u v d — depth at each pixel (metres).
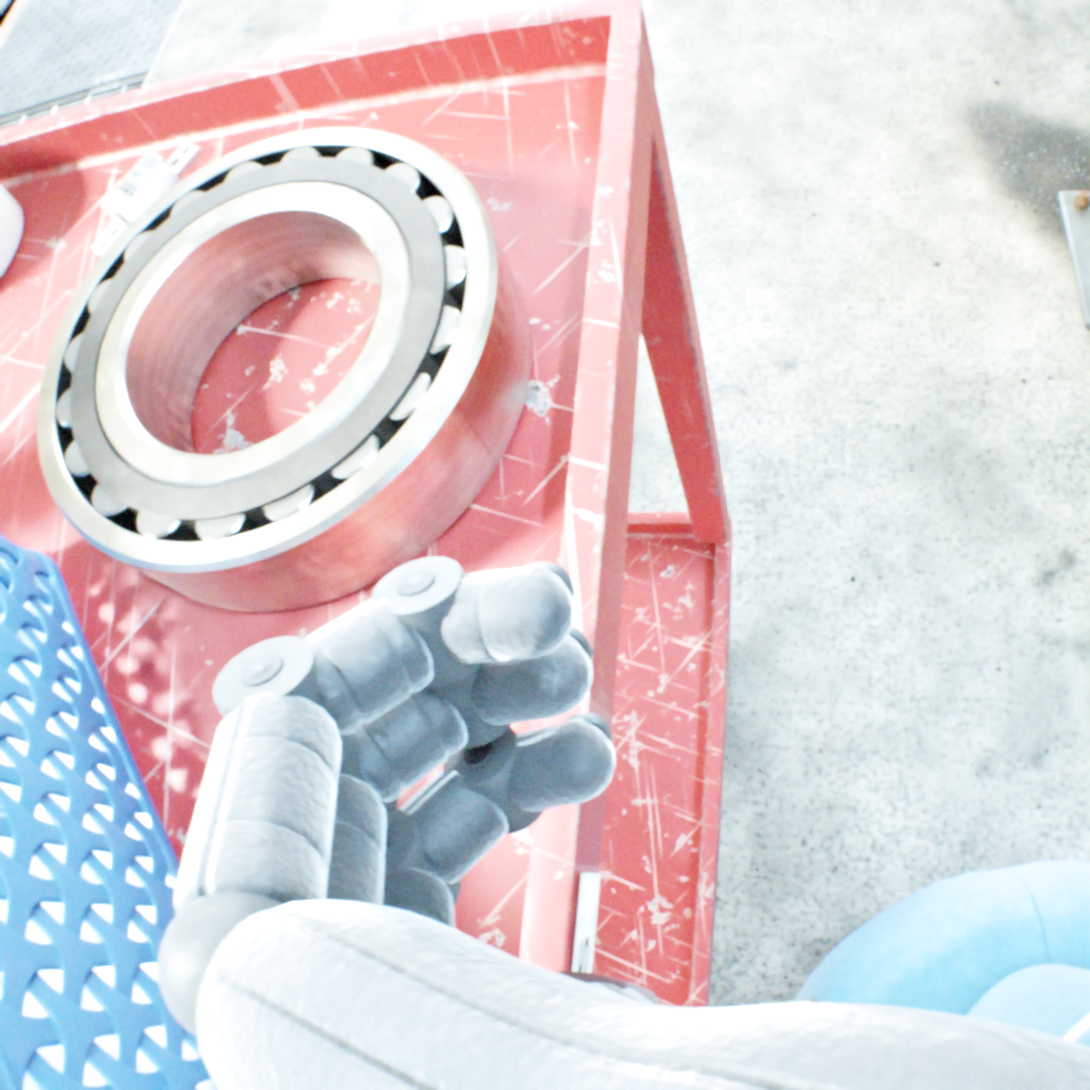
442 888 0.153
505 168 0.349
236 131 0.403
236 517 0.268
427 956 0.080
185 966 0.091
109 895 0.237
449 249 0.282
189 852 0.106
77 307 0.320
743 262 1.176
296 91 0.381
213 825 0.107
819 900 0.895
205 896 0.099
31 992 0.183
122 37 1.802
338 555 0.273
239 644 0.305
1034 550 0.955
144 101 0.389
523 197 0.341
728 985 0.889
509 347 0.287
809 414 1.079
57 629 0.307
